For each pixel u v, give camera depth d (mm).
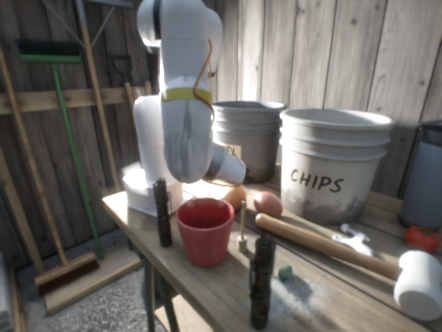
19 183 1267
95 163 1532
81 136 1431
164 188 428
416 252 370
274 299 357
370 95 689
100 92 1322
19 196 1282
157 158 558
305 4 756
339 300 353
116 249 1579
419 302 308
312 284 382
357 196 509
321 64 771
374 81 672
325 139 463
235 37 1000
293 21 801
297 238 458
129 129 1635
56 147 1351
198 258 408
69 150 1404
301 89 846
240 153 704
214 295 366
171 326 617
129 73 1408
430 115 598
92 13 1297
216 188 721
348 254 401
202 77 372
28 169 1281
